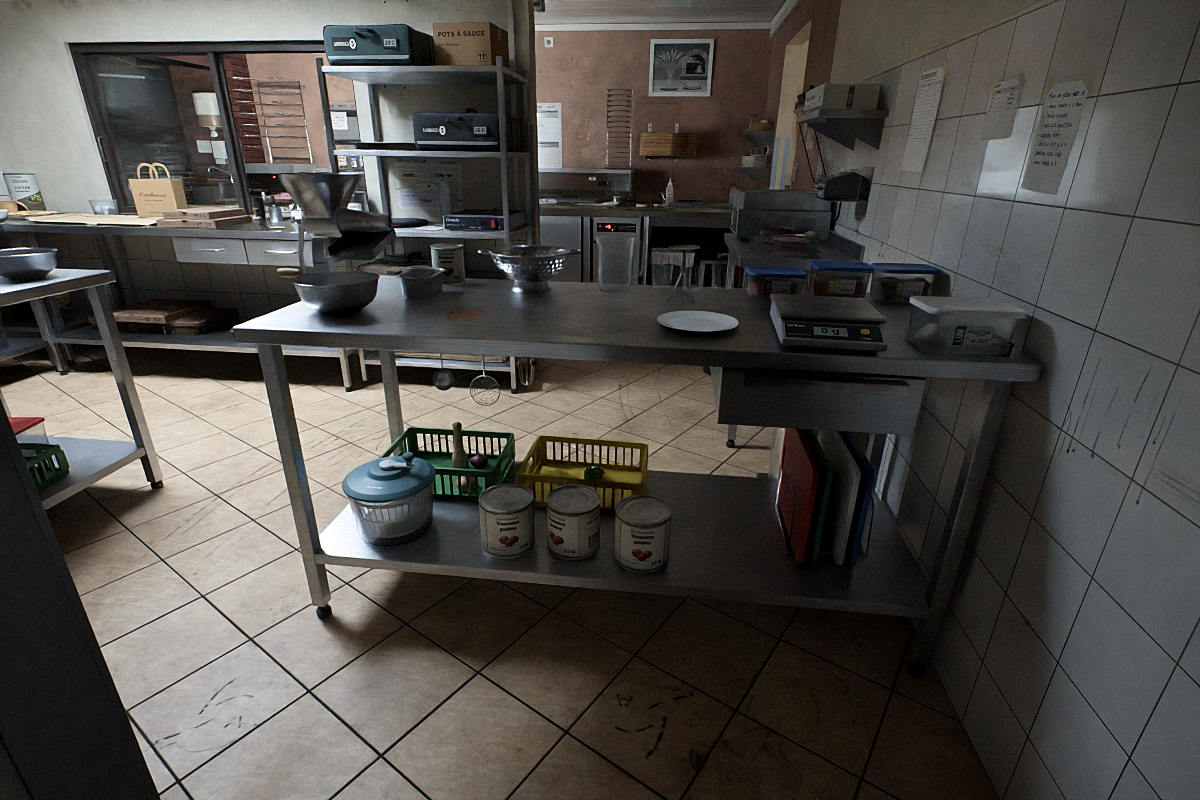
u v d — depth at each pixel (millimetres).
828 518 1774
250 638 1725
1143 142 1016
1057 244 1227
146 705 1510
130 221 3505
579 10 4987
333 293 1481
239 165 3846
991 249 1480
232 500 2403
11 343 3620
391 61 2941
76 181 3931
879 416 1324
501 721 1480
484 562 1680
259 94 6050
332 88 5981
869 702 1545
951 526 1442
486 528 1679
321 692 1553
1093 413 1096
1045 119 1291
